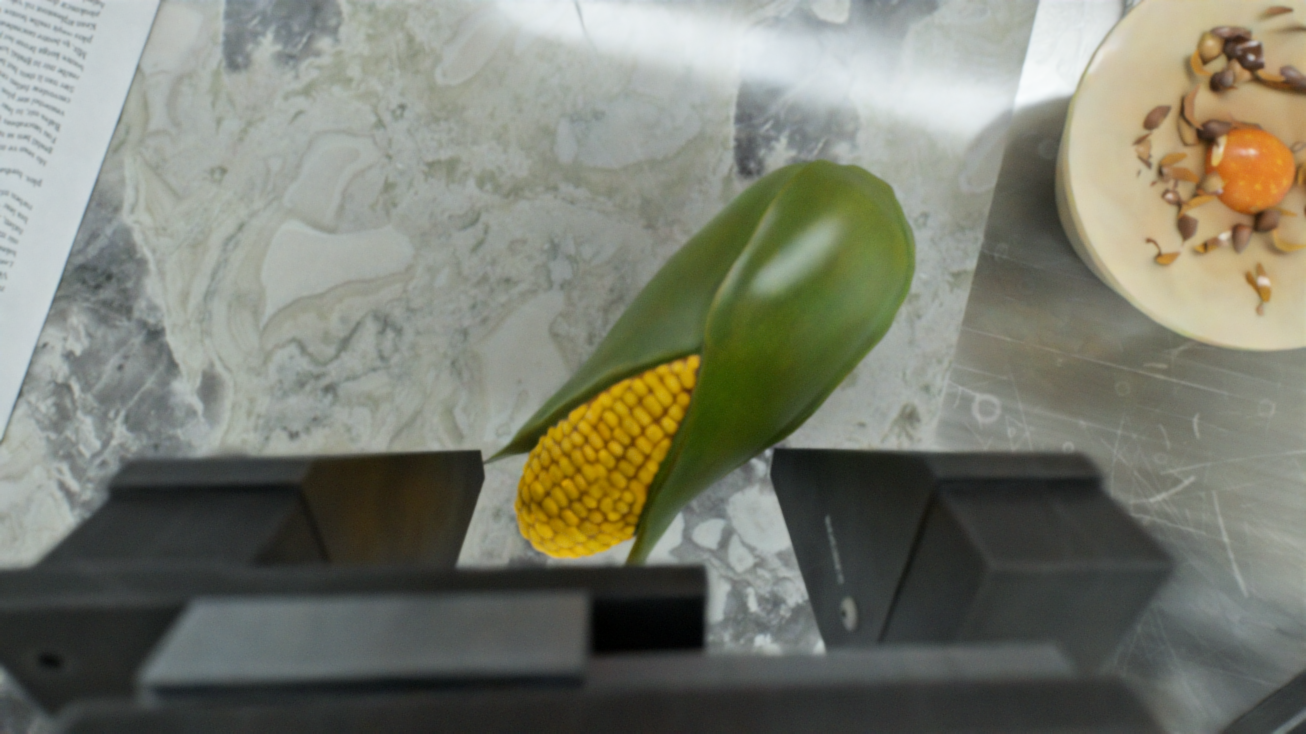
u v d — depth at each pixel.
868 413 0.195
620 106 0.200
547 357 0.199
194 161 0.204
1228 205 0.160
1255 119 0.160
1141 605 0.074
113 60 0.205
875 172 0.197
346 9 0.203
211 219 0.203
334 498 0.084
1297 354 0.194
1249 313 0.156
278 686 0.052
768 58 0.199
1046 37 0.199
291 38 0.204
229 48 0.204
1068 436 0.196
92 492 0.203
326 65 0.203
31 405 0.204
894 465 0.094
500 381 0.199
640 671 0.059
